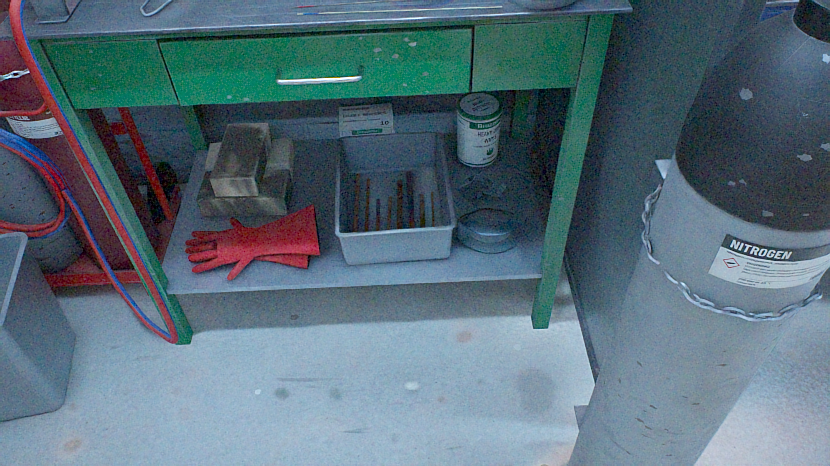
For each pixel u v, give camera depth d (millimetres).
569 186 1317
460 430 1497
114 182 1292
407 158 1783
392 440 1486
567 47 1090
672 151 976
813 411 1503
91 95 1129
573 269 1616
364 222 1665
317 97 1139
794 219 640
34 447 1501
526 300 1751
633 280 894
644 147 1092
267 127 1760
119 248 1689
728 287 732
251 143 1708
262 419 1532
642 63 1084
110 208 1209
